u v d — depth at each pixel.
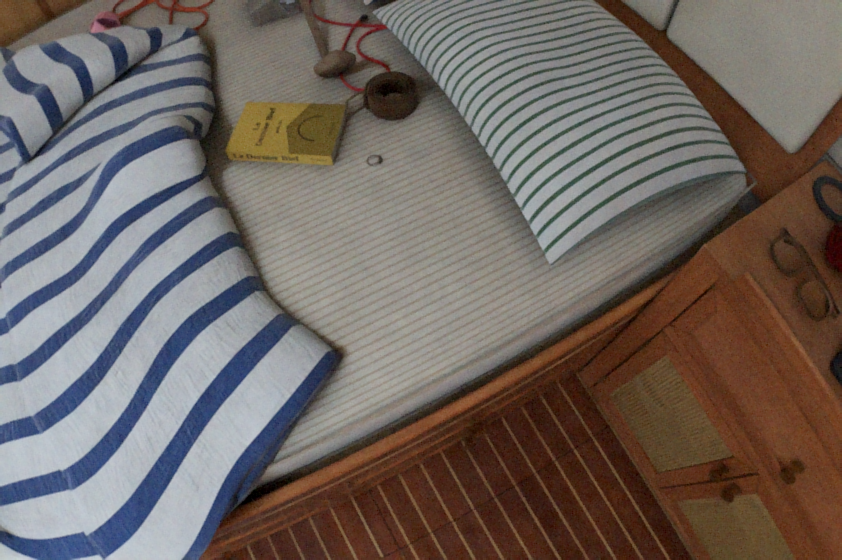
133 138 0.640
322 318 0.627
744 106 0.706
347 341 0.615
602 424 1.123
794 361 0.478
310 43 0.894
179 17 0.971
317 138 0.739
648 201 0.644
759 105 0.675
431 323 0.627
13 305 0.582
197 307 0.578
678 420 0.795
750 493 0.646
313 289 0.645
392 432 0.683
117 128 0.733
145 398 0.530
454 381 0.633
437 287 0.648
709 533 0.819
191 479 0.489
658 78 0.673
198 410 0.529
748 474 0.647
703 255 0.568
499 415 1.018
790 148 0.654
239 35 0.921
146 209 0.643
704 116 0.674
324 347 0.591
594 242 0.681
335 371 0.599
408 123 0.778
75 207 0.658
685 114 0.650
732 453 0.662
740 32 0.642
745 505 0.678
